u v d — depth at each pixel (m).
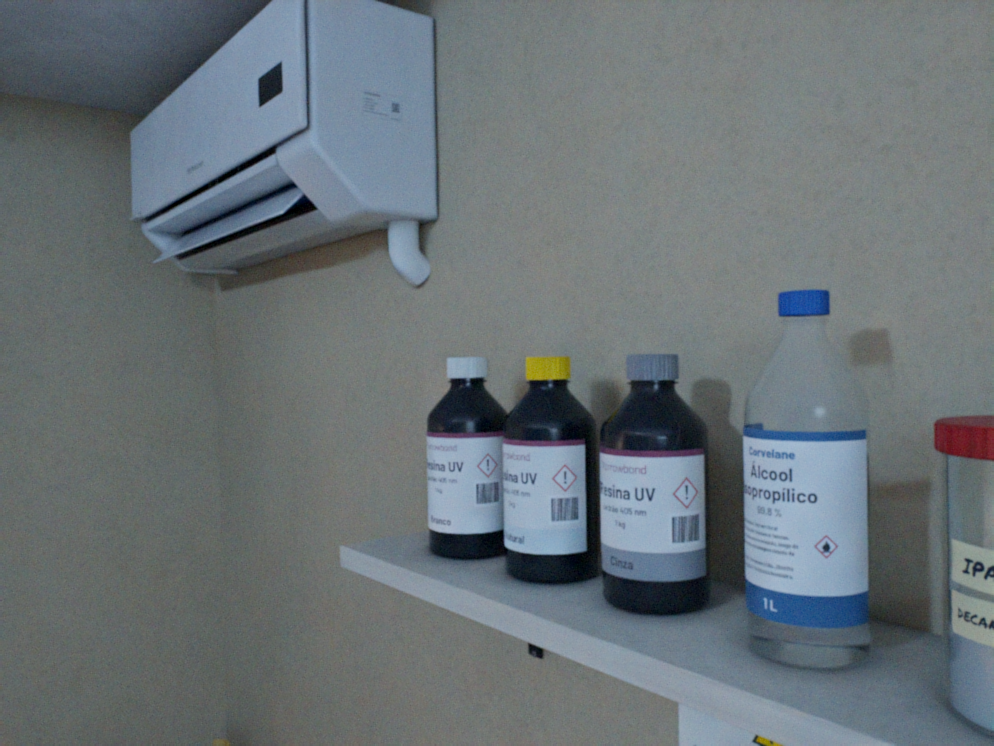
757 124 0.720
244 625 1.748
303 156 1.035
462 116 1.072
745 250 0.733
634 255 0.839
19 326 1.604
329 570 1.416
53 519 1.641
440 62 1.109
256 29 1.091
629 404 0.683
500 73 1.006
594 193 0.882
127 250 1.727
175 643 1.788
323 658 1.444
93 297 1.687
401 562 0.857
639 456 0.658
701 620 0.648
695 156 0.774
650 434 0.656
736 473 0.746
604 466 0.688
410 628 1.207
